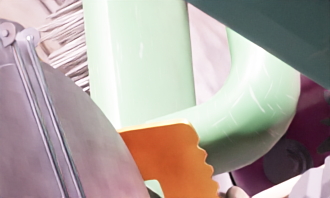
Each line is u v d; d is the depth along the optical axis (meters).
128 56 0.290
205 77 0.444
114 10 0.296
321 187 0.169
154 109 0.289
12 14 0.314
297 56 0.116
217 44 0.480
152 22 0.319
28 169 0.181
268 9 0.110
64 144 0.194
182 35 0.338
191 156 0.237
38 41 0.201
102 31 0.289
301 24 0.111
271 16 0.111
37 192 0.180
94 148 0.207
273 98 0.262
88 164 0.202
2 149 0.177
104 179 0.205
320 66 0.116
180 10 0.347
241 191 0.351
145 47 0.304
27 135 0.186
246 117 0.260
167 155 0.239
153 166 0.242
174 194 0.239
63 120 0.201
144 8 0.318
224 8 0.112
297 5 0.109
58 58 0.315
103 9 0.294
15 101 0.188
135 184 0.216
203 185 0.235
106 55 0.283
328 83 0.119
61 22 0.317
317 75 0.118
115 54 0.284
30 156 0.184
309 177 0.172
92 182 0.200
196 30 0.462
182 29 0.341
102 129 0.214
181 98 0.312
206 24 0.479
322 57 0.115
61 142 0.195
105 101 0.274
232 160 0.269
